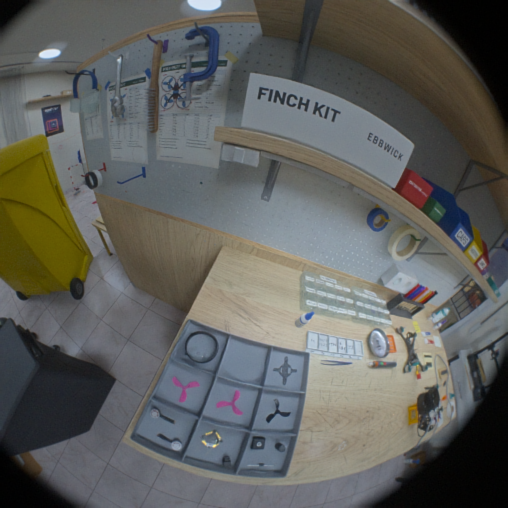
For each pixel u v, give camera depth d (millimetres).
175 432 148
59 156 1832
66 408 229
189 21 144
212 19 137
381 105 153
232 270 481
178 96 292
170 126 351
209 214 499
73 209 1943
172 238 633
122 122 370
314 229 406
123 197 586
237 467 93
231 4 409
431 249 246
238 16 124
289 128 146
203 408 189
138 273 1004
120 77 245
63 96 1212
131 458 263
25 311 681
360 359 265
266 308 395
